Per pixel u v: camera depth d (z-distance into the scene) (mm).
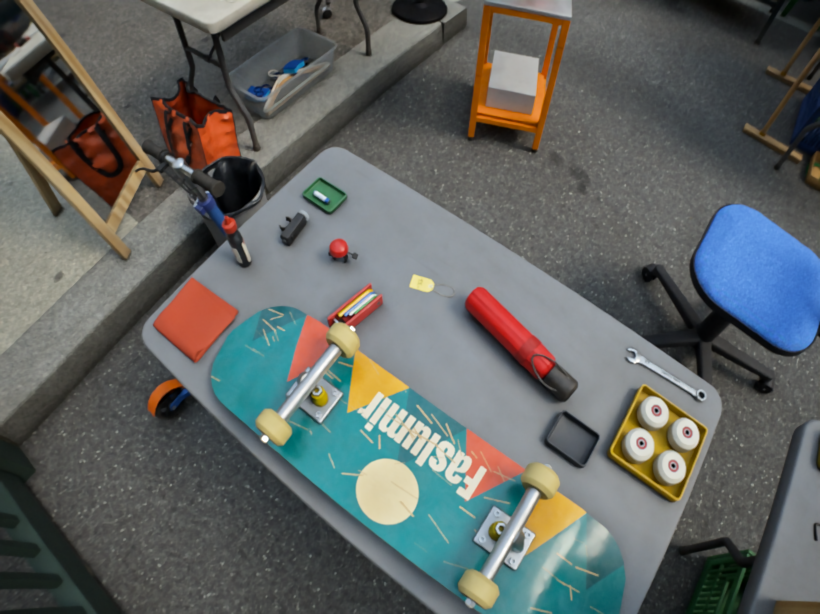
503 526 661
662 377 877
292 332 852
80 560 1340
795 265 1298
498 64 2100
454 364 882
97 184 1566
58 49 1354
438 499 719
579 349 900
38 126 1318
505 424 832
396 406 786
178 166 1197
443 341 902
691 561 1394
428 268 975
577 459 802
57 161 1394
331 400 778
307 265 972
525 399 853
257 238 1001
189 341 870
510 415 840
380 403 788
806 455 815
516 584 663
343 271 967
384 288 951
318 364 746
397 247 996
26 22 1257
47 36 1316
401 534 696
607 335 915
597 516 760
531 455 807
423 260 983
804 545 740
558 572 674
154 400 1473
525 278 970
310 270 967
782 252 1318
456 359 886
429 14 2460
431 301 940
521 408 846
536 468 669
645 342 910
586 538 704
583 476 791
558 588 667
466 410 842
